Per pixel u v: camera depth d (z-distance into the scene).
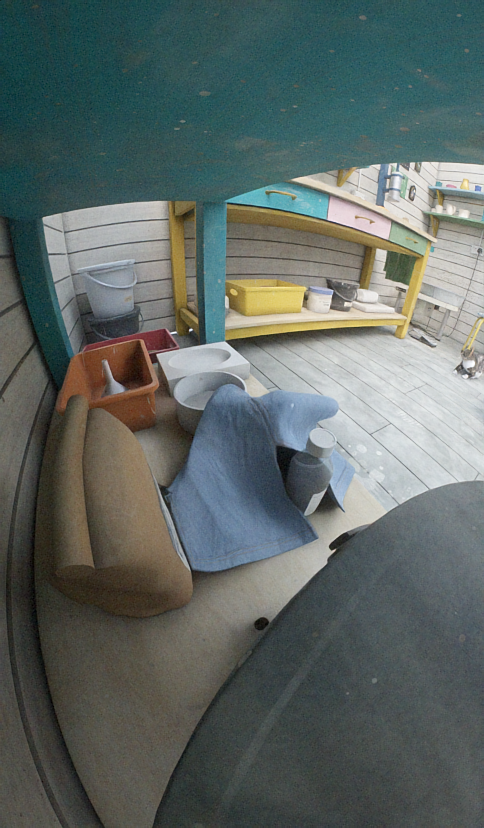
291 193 0.725
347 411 0.895
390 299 2.236
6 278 0.326
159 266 1.176
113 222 0.902
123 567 0.111
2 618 0.139
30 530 0.285
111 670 0.162
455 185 1.267
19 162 0.095
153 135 0.129
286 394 0.361
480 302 1.658
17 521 0.260
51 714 0.099
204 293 0.644
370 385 1.068
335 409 0.437
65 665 0.151
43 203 0.238
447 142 0.077
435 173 1.335
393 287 2.142
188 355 0.679
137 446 0.216
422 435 0.802
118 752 0.085
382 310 1.542
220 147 0.172
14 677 0.100
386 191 1.167
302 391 0.987
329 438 0.271
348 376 1.120
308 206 0.788
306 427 0.445
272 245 1.381
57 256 0.715
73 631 0.187
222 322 0.730
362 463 0.691
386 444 0.759
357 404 0.936
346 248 1.618
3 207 0.180
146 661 0.180
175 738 0.112
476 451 0.735
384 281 2.031
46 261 0.404
